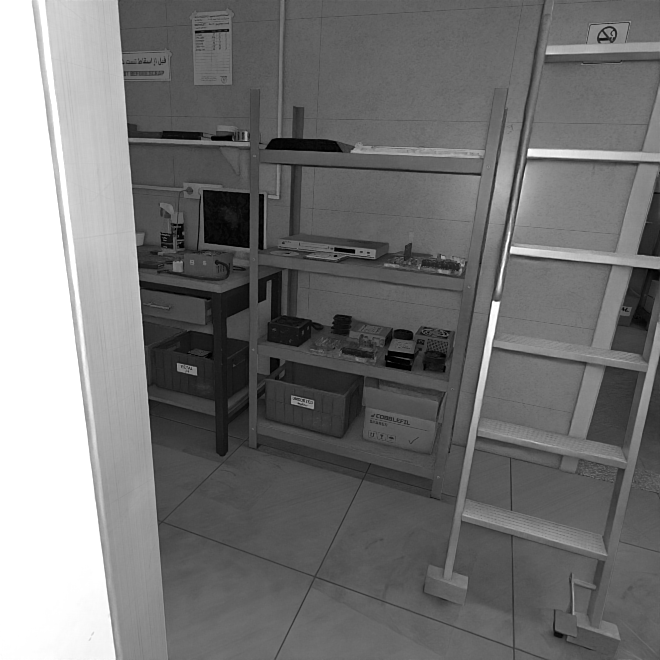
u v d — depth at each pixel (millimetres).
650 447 2342
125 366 239
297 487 1884
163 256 2252
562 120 1732
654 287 4518
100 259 213
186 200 2407
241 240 2133
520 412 2103
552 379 2012
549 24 1138
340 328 2133
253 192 1762
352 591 1424
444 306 2088
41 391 197
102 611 257
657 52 1129
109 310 223
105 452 236
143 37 2233
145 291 1924
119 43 203
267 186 2225
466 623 1342
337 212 2139
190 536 1599
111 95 203
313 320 2344
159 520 1665
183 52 2183
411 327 2171
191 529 1630
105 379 228
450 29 1776
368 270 1692
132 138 2183
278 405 2082
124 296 230
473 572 1521
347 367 1837
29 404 193
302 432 2043
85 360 215
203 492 1821
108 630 264
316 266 1761
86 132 195
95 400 224
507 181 1855
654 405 2817
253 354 1976
